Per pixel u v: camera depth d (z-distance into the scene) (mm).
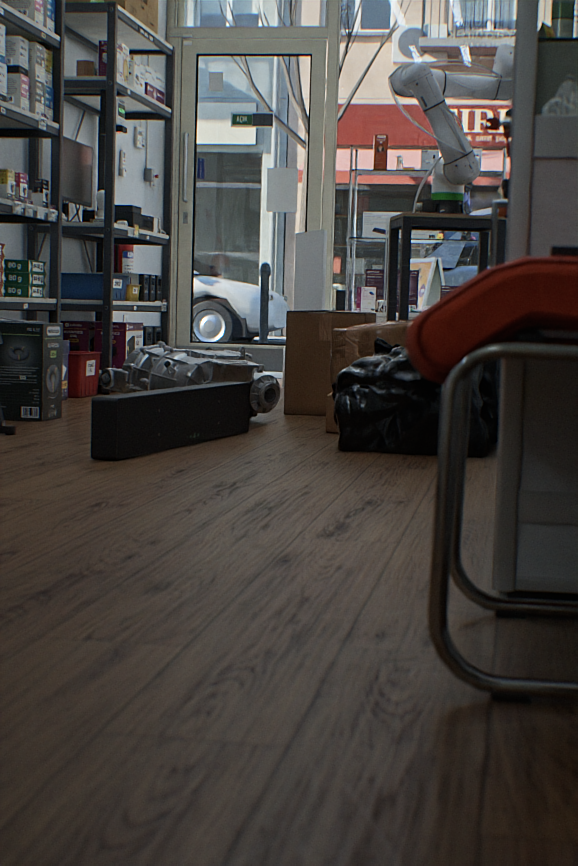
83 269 7769
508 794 1305
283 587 2239
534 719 1549
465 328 1585
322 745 1434
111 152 6716
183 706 1560
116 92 6725
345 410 4395
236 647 1836
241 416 4918
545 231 2067
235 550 2566
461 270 12324
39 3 5719
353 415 4392
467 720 1537
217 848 1155
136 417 4070
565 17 3488
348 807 1258
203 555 2505
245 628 1946
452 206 6021
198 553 2524
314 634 1922
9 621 1948
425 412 4322
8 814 1218
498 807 1269
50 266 5999
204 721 1506
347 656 1805
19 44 5554
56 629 1908
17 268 5786
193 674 1696
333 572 2379
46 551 2501
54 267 5997
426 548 2647
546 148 2054
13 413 5204
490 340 1588
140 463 3921
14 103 5575
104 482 3484
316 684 1667
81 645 1823
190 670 1714
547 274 1568
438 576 1616
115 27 6668
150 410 4163
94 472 3683
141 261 8936
